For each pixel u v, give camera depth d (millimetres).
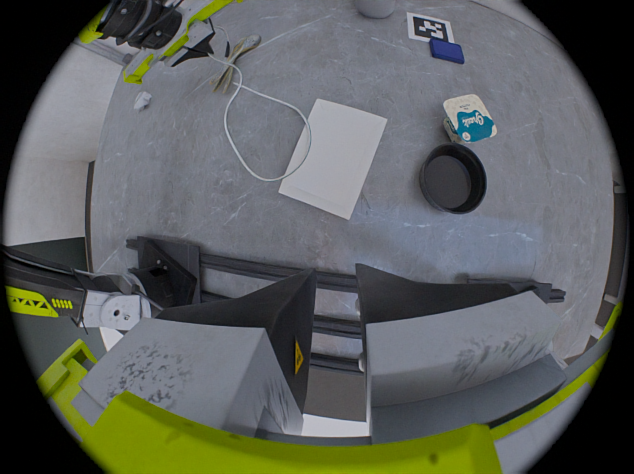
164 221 363
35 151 668
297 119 293
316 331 295
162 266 313
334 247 300
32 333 709
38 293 84
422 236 274
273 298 58
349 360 304
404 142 267
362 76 267
